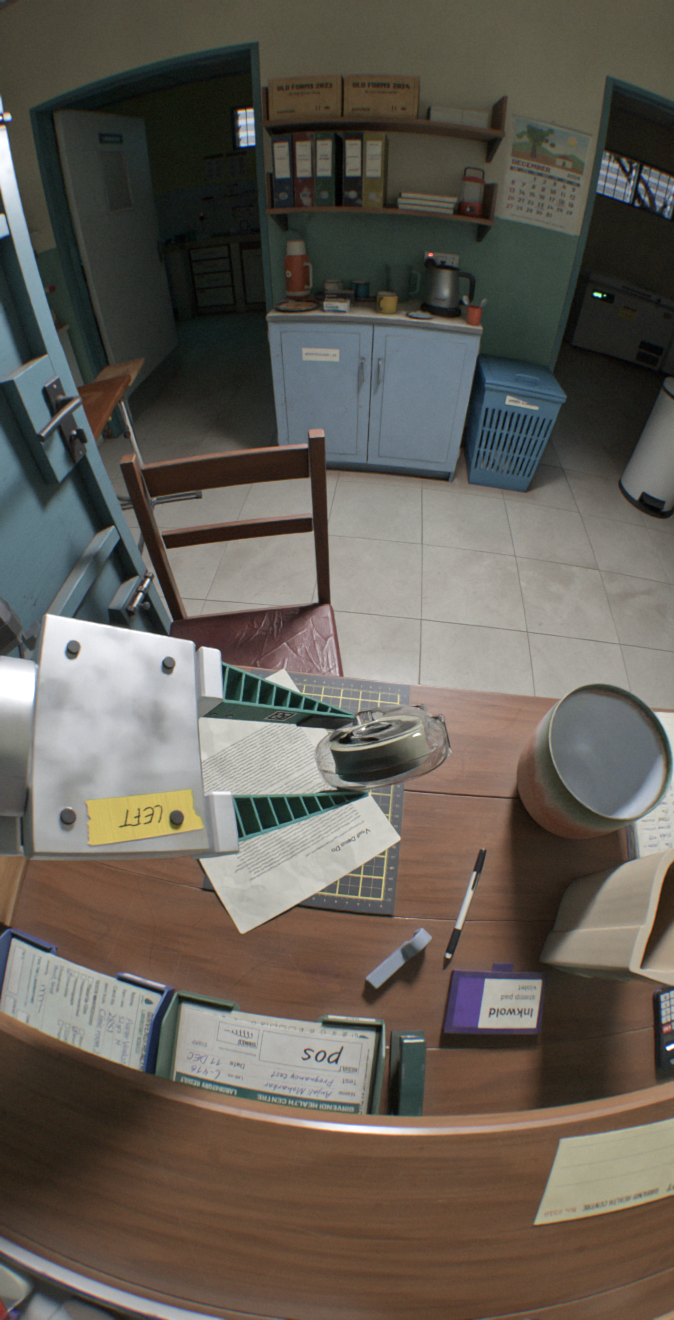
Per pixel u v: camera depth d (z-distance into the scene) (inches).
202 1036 14.72
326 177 39.96
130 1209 4.77
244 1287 3.56
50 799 5.46
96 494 32.73
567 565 71.12
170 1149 6.00
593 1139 5.77
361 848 19.90
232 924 18.06
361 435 75.41
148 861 19.44
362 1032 15.07
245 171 109.64
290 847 19.91
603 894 14.75
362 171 38.87
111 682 6.83
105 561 37.35
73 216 50.90
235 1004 15.67
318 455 31.54
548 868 19.21
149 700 7.17
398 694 24.18
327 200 43.19
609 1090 12.81
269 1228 4.88
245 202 122.15
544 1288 2.97
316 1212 5.22
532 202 44.10
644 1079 12.77
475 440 74.52
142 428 96.62
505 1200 5.13
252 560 70.81
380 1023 15.08
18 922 17.16
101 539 34.65
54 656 6.32
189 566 70.34
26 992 14.78
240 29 20.08
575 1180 5.14
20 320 19.46
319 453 31.42
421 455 77.23
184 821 6.68
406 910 18.47
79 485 31.32
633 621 64.97
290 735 22.90
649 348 128.41
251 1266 4.06
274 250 57.86
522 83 25.51
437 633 63.26
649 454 73.48
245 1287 3.57
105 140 44.63
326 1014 15.96
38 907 17.71
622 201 95.68
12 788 5.18
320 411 71.93
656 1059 13.14
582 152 33.61
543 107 28.48
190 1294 3.18
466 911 18.05
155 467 31.13
